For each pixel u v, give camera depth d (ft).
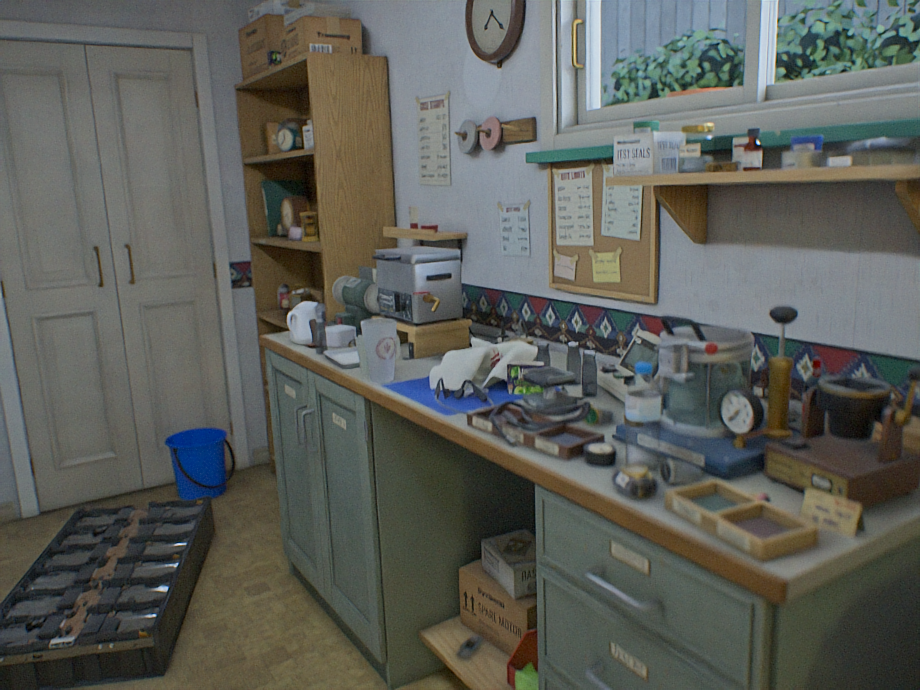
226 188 11.614
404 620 6.787
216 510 10.848
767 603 3.072
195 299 11.619
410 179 9.013
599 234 6.348
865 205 4.448
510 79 7.117
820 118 4.565
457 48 7.786
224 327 11.895
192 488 11.163
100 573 8.231
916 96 4.090
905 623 3.712
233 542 9.838
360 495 6.685
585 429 4.576
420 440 6.571
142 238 11.122
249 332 12.165
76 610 7.499
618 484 3.810
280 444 8.423
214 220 11.553
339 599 7.451
